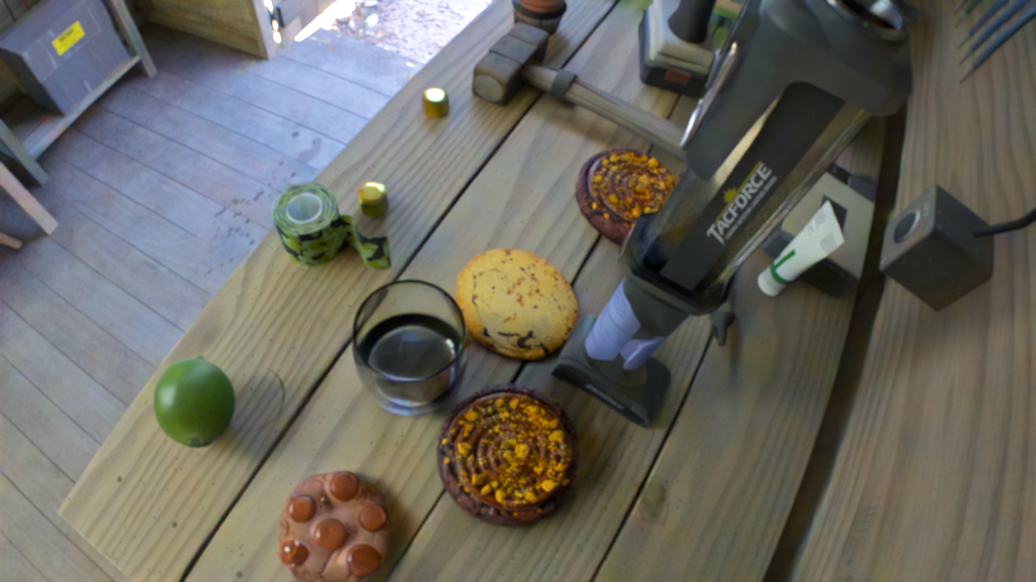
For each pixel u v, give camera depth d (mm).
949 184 354
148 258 1496
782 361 457
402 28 1821
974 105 343
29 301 1461
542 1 543
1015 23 265
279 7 1586
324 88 1700
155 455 433
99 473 428
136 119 1683
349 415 444
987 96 324
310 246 457
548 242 494
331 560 395
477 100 552
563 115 546
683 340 463
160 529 414
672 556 406
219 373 411
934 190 284
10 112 1579
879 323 396
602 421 441
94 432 1333
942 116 400
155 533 413
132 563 405
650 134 508
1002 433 210
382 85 1699
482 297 465
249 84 1717
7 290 1476
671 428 443
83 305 1452
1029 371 205
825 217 388
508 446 403
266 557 409
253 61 1756
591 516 417
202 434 395
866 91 133
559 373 442
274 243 495
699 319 470
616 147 533
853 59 128
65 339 1419
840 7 120
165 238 1517
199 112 1680
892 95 129
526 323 456
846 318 472
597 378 413
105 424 1340
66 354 1404
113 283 1485
